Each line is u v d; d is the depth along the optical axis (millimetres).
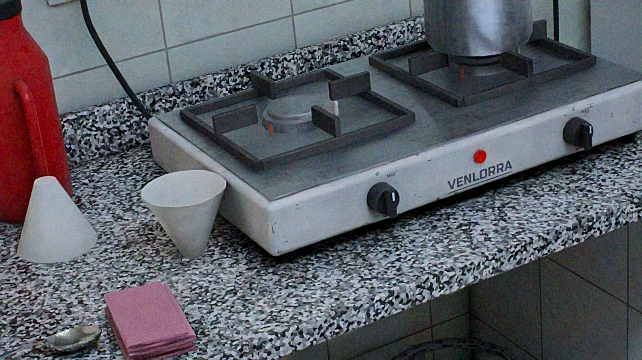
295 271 1501
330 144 1574
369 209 1530
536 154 1630
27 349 1403
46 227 1573
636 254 1856
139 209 1684
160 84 1876
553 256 2037
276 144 1606
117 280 1521
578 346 2048
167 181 1567
